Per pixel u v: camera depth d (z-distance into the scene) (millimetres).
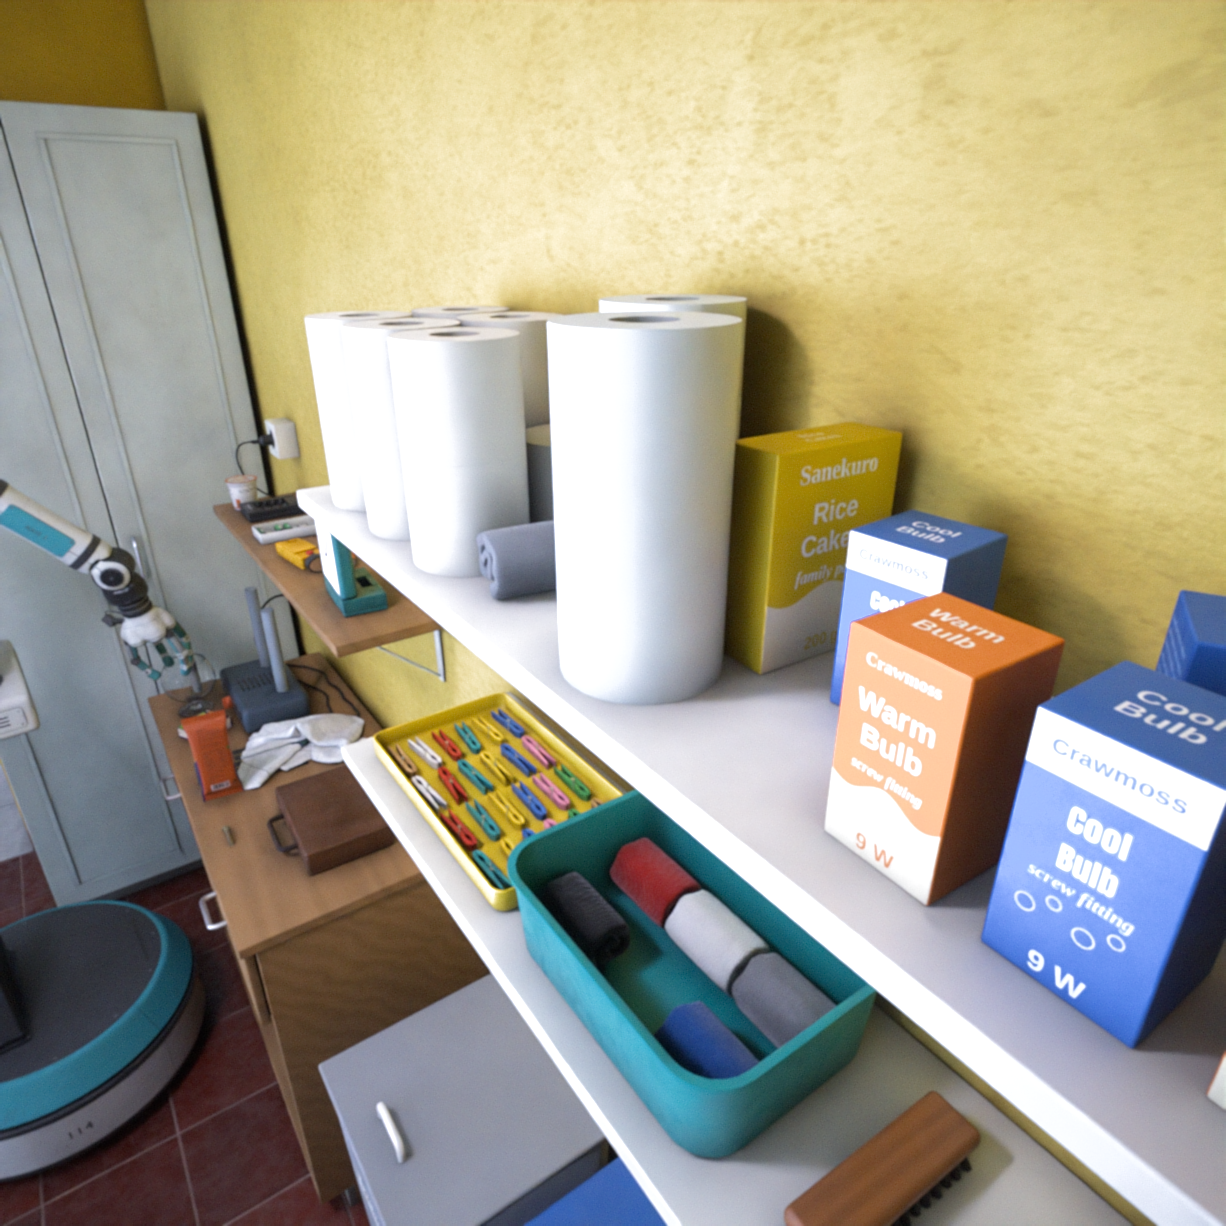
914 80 499
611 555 477
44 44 2012
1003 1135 627
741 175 628
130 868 2361
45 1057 1684
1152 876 273
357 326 740
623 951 764
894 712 348
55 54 2030
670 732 487
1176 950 278
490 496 688
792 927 757
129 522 2058
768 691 530
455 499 682
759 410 674
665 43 659
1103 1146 270
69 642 2072
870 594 469
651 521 465
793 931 757
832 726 492
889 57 508
